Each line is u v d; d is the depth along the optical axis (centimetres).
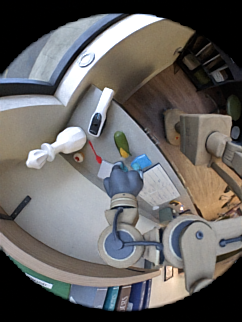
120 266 5.5
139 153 43.5
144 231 57.6
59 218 26.7
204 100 72.7
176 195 54.4
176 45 20.7
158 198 58.5
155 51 26.1
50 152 23.8
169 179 47.6
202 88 55.7
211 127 32.3
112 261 6.1
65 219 28.5
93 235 32.4
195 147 43.6
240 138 56.1
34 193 23.8
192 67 43.1
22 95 11.3
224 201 176.2
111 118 36.3
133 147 42.3
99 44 12.4
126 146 37.5
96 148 46.0
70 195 37.8
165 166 44.8
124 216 12.2
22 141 19.5
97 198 49.5
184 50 26.3
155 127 113.6
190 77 59.1
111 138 41.6
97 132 35.1
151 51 25.2
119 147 37.2
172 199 59.3
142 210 72.0
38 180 28.2
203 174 137.5
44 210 23.7
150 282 13.0
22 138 18.8
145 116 108.0
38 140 29.6
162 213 64.0
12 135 13.2
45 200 26.5
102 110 29.5
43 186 29.0
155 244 6.8
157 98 91.3
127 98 95.8
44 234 17.5
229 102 35.7
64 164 45.0
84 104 33.8
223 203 183.1
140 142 40.3
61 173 40.5
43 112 21.4
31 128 20.8
